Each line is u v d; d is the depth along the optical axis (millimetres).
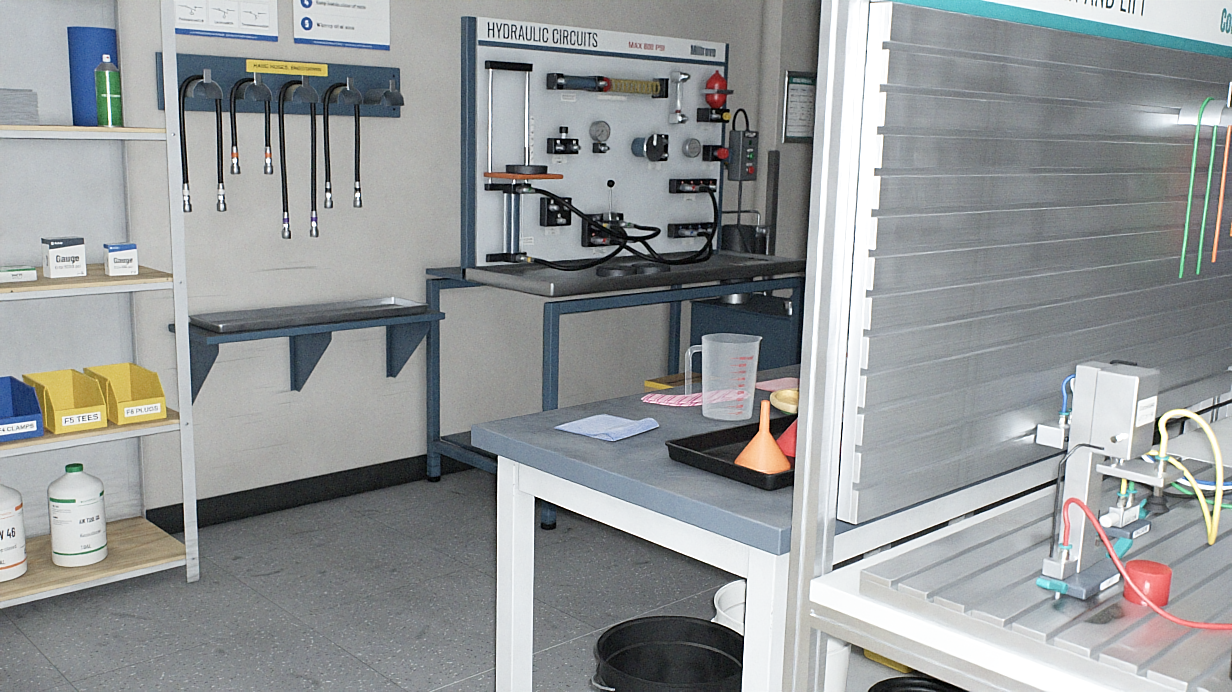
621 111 4645
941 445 1604
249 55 3866
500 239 4329
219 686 2884
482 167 4222
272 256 4035
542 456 1952
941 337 1560
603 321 5170
